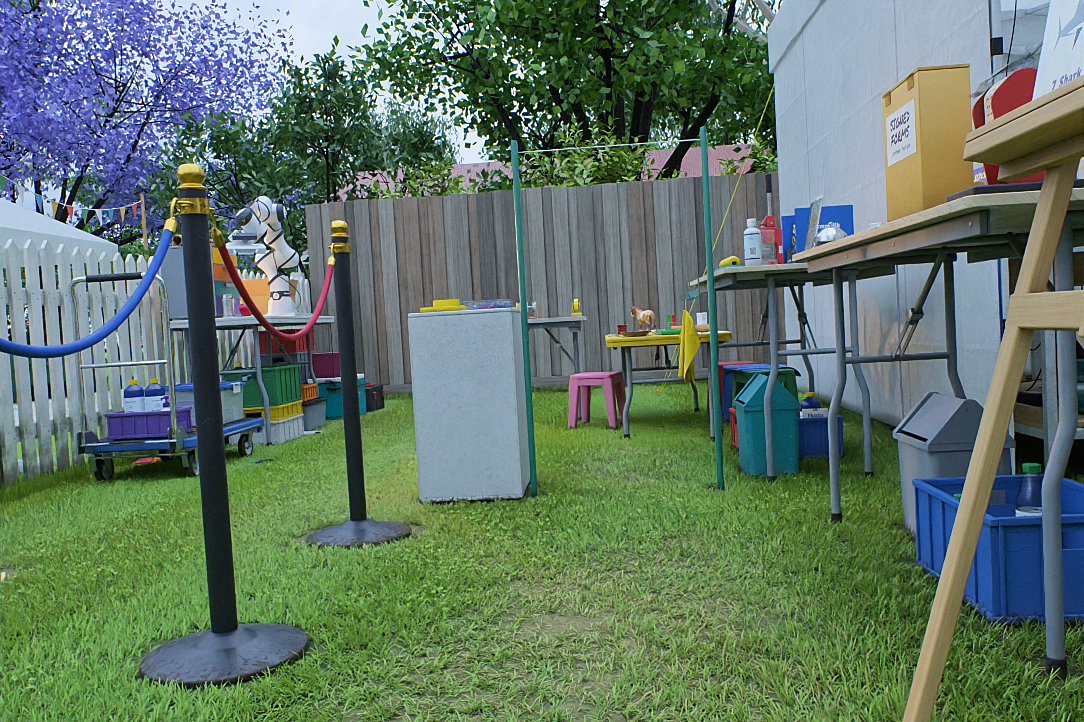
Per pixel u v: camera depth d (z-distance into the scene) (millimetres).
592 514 2670
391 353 7597
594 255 7437
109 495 3543
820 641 1583
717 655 1546
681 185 7359
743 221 7338
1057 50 982
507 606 1876
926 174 1496
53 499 3508
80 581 2249
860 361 2401
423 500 3017
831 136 4277
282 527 2732
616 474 3373
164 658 1619
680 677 1461
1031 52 5376
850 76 3916
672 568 2076
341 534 2521
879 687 1336
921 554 1963
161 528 2820
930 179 1496
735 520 2493
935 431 2079
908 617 1647
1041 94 1004
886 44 3425
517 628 1742
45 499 3445
